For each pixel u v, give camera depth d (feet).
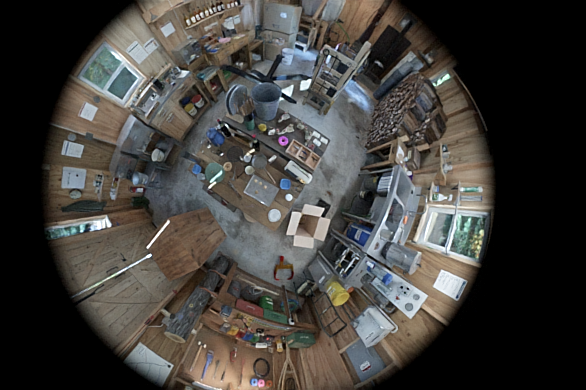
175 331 1.094
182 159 5.963
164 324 1.533
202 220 4.700
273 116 3.472
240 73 4.192
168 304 2.385
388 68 4.781
